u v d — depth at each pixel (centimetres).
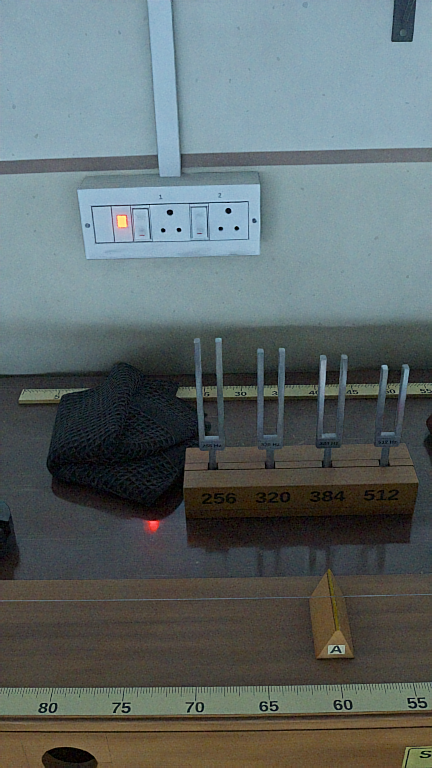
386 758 51.0
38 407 99.5
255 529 78.8
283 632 54.7
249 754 50.7
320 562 74.5
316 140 88.7
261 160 90.1
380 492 78.2
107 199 87.3
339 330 102.8
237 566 74.4
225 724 48.7
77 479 84.7
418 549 75.5
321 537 77.5
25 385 104.2
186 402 97.8
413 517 79.5
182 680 51.4
